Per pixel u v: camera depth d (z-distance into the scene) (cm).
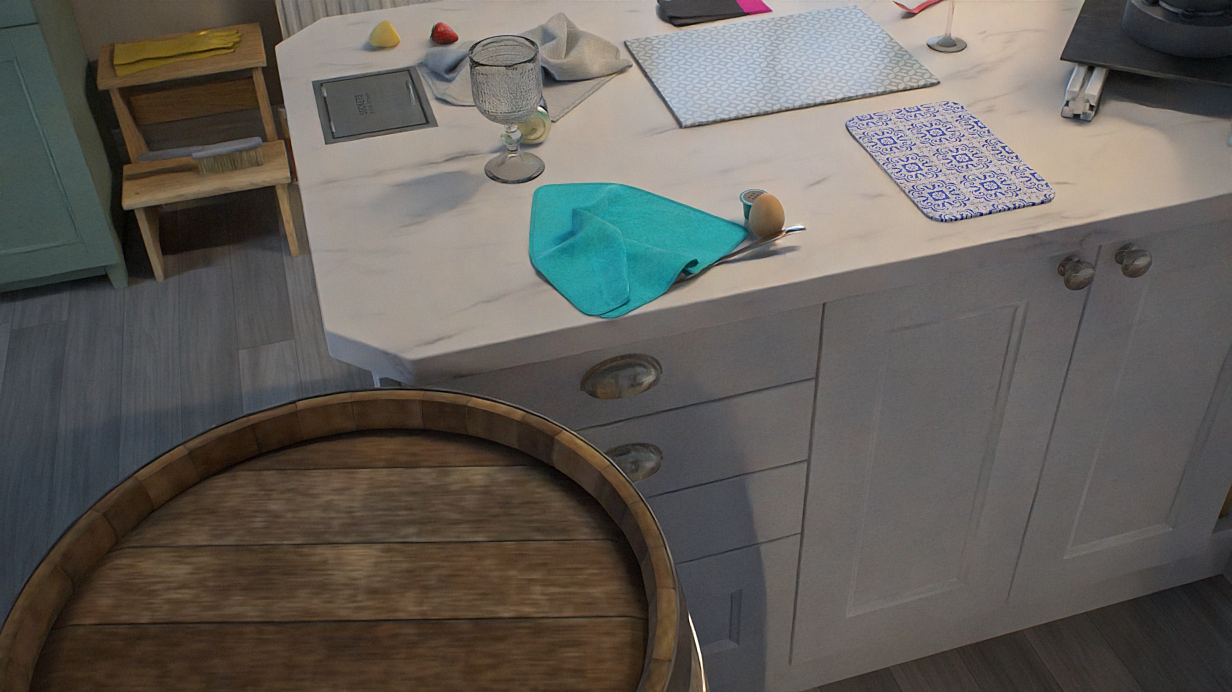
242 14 307.8
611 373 138.4
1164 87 169.7
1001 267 148.6
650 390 143.8
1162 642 207.1
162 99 303.6
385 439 121.5
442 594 106.1
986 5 192.2
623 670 99.5
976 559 184.4
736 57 178.5
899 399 158.9
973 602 191.2
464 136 163.6
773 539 167.8
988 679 202.2
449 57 174.4
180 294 292.0
